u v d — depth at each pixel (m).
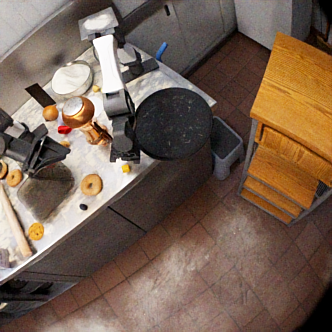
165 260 1.563
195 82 2.008
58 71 1.289
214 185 1.609
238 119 1.693
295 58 0.695
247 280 1.215
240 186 1.334
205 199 1.604
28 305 1.690
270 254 1.202
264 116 0.706
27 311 1.685
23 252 0.996
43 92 1.255
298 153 0.666
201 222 1.552
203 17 1.690
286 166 0.996
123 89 0.719
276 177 1.010
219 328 1.156
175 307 1.378
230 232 1.420
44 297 1.635
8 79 1.307
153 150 0.964
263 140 0.802
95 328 1.548
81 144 1.141
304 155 0.641
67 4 1.185
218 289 1.293
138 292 1.545
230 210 1.480
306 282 0.951
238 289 1.221
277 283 1.084
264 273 1.171
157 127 0.996
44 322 1.733
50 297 1.662
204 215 1.563
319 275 0.905
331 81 0.571
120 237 1.385
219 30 1.872
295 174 0.951
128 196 1.084
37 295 1.571
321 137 0.556
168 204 1.421
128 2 1.334
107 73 0.741
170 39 1.674
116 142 0.732
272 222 1.282
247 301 1.147
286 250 1.146
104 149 1.074
